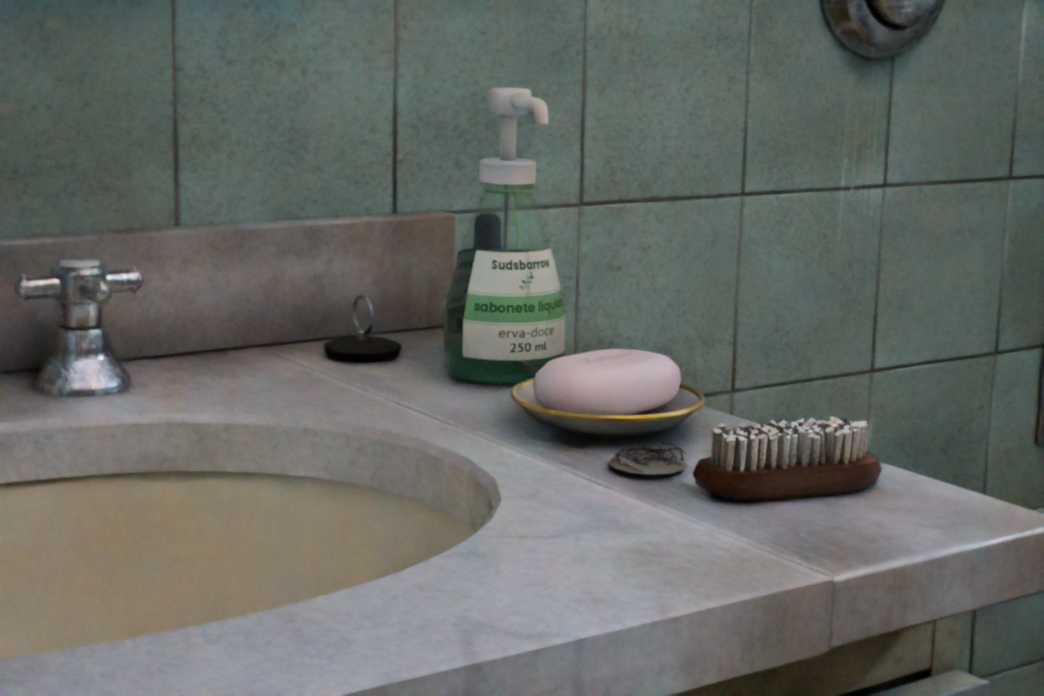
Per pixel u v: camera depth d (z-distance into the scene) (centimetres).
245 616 61.9
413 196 114.4
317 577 90.5
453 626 61.4
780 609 66.1
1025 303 152.3
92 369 94.1
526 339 97.6
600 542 71.2
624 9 121.5
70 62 99.7
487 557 68.9
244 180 107.3
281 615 62.1
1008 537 73.4
